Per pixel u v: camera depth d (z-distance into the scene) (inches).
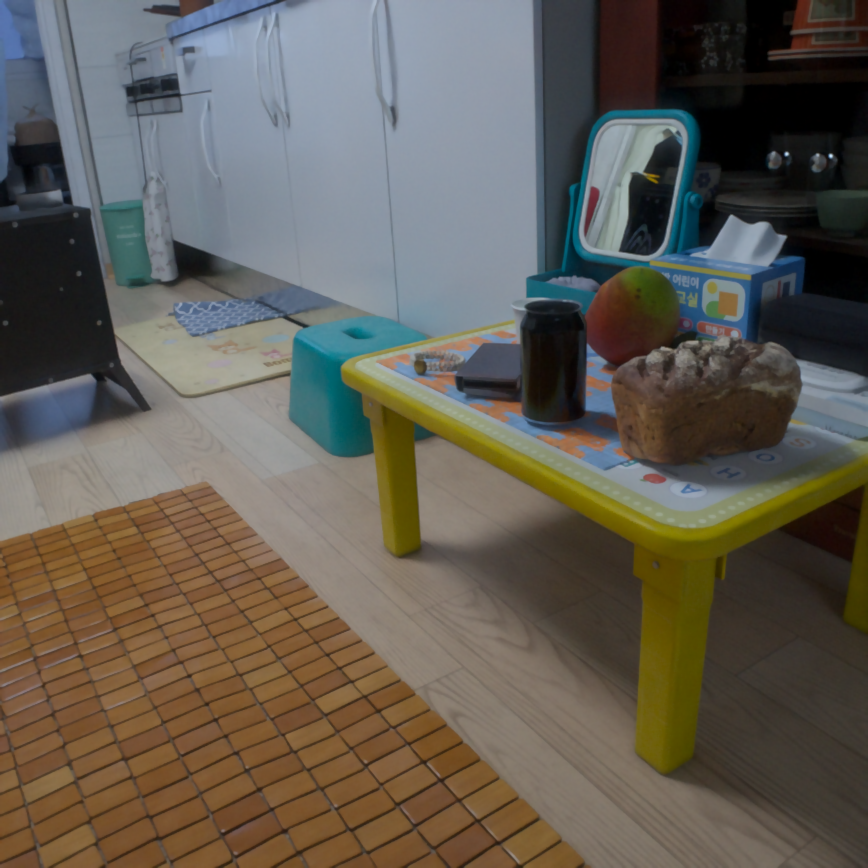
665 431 27.19
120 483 55.63
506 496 50.49
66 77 114.74
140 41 117.46
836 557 41.78
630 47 43.92
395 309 64.74
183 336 88.53
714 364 26.85
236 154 85.82
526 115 45.79
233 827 28.09
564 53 44.94
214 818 28.50
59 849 27.44
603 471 28.55
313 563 44.58
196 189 100.54
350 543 46.34
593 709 32.80
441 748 31.06
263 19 71.30
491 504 49.65
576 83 45.98
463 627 38.46
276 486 53.76
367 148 61.98
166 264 114.53
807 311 32.87
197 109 92.87
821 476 27.01
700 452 28.26
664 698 28.08
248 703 34.06
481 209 51.71
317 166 70.08
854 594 35.84
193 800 29.30
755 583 40.17
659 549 24.54
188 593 42.12
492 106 48.11
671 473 28.07
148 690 35.14
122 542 47.49
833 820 26.89
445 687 34.62
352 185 65.55
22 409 71.20
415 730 32.04
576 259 47.69
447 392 36.71
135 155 122.00
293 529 48.24
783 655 35.00
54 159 153.82
